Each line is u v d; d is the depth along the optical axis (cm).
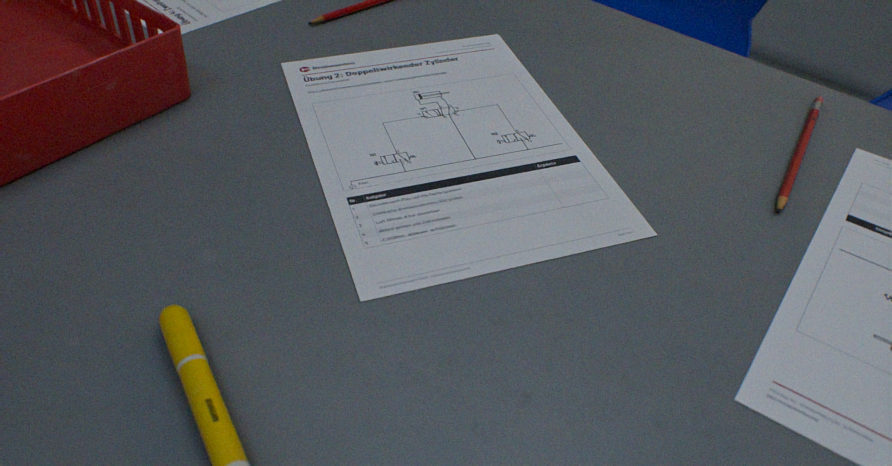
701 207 51.9
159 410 38.2
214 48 65.9
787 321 44.2
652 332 43.3
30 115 49.6
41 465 35.7
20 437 36.8
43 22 67.5
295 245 47.6
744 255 48.5
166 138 55.7
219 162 53.8
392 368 40.7
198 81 61.8
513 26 71.0
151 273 45.4
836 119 61.0
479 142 56.6
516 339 42.6
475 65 65.2
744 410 39.5
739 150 57.2
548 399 39.6
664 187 53.5
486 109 60.0
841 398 40.2
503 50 67.3
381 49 66.8
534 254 47.7
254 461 36.3
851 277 47.2
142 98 55.9
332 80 62.5
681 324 43.8
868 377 41.4
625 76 64.9
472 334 42.7
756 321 44.2
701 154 56.6
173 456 36.3
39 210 49.2
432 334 42.6
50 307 43.1
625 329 43.4
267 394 39.2
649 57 67.5
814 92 64.0
